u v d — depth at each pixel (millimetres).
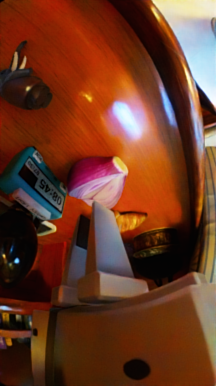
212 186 320
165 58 53
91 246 62
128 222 266
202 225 291
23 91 59
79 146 151
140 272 615
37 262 478
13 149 137
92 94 101
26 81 57
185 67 53
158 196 247
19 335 118
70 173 133
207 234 266
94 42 56
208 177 342
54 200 162
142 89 99
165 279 1437
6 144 127
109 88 98
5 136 118
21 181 112
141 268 615
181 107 89
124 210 283
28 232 166
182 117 101
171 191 237
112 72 84
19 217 168
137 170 190
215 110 246
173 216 328
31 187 124
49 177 161
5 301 162
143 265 615
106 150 159
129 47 62
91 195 163
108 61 74
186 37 97
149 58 71
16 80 52
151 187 224
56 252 463
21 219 168
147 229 389
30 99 67
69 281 58
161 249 359
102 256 57
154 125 133
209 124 416
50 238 443
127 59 73
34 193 130
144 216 282
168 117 124
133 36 52
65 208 265
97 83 92
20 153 123
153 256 377
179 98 81
